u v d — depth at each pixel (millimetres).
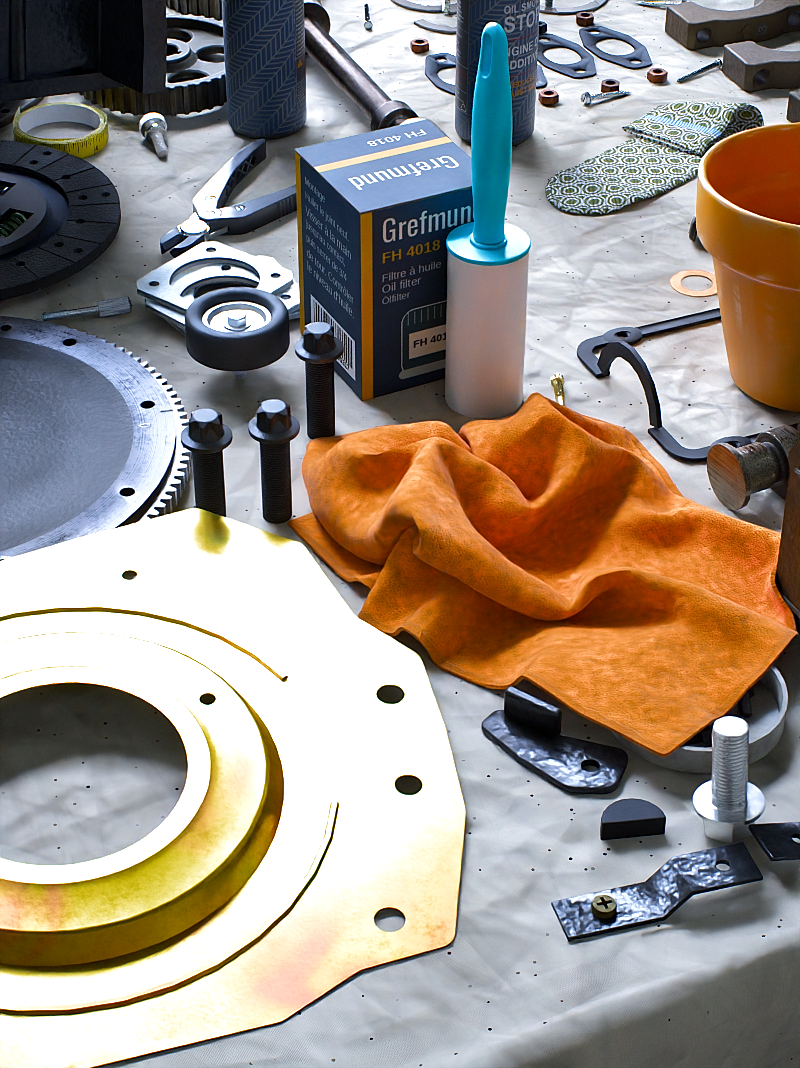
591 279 1356
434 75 1592
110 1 1387
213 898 918
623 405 1241
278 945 905
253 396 1248
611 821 954
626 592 1073
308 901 924
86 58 1421
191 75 1562
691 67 1608
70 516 1123
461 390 1223
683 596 1055
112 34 1396
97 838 960
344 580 1110
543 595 1069
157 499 1141
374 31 1659
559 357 1283
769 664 1029
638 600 1070
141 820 969
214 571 1085
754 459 1145
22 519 1124
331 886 931
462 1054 860
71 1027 870
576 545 1127
